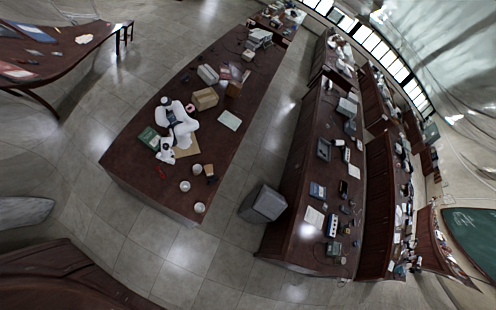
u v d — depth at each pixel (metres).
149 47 3.614
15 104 1.916
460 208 4.386
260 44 3.446
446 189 4.998
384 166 3.948
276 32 4.190
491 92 0.736
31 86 1.566
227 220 2.714
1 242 1.380
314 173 2.579
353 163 3.041
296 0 6.648
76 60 1.902
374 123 5.184
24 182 1.590
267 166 3.411
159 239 2.235
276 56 3.595
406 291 3.338
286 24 4.734
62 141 2.038
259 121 3.821
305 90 5.009
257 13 4.400
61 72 1.718
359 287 2.937
